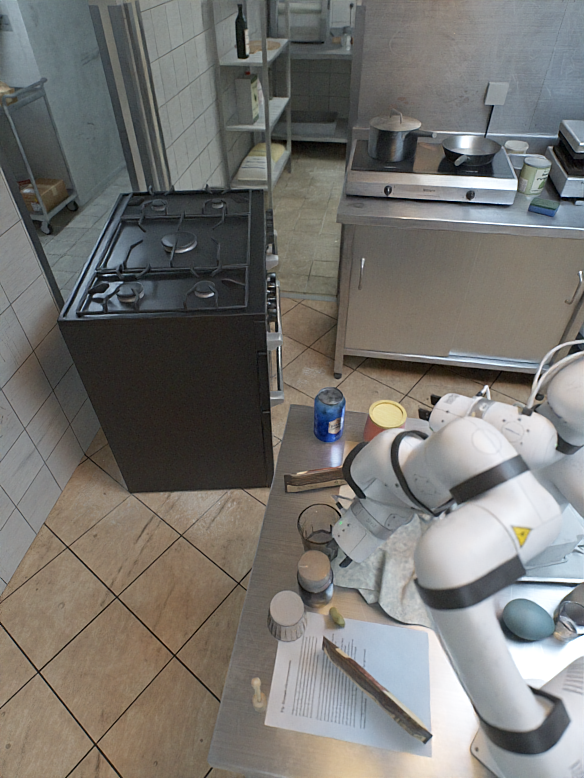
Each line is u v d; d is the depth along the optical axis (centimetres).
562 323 209.9
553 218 180.5
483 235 189.1
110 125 433.9
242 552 183.6
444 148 194.1
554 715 45.4
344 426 111.4
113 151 443.5
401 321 220.3
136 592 173.2
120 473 210.1
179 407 166.9
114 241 175.1
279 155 413.6
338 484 98.7
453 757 67.7
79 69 381.6
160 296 149.6
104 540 187.7
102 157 426.9
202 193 204.1
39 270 174.2
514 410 65.2
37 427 182.8
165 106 260.2
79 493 203.1
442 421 70.2
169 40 256.4
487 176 184.2
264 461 190.1
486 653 45.4
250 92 338.8
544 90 205.4
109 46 215.3
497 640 45.5
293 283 316.2
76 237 364.6
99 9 206.3
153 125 245.0
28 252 167.6
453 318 214.7
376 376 252.2
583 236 176.2
